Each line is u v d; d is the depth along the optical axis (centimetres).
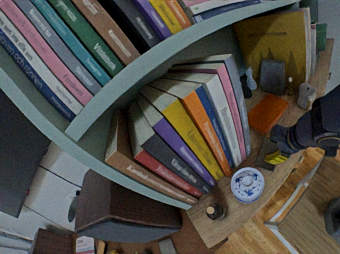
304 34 15.1
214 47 41.5
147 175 18.1
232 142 24.0
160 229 25.6
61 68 8.7
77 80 10.2
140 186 18.3
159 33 11.4
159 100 18.3
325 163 21.9
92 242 42.7
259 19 24.7
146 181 18.6
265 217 52.3
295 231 17.5
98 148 15.0
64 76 9.3
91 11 7.0
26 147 22.3
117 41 10.0
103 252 34.3
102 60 10.9
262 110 35.5
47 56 7.1
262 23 25.2
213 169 27.4
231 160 29.4
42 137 24.9
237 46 45.1
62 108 10.9
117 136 17.2
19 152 20.9
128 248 34.8
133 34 12.6
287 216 22.9
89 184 28.1
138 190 18.5
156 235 28.9
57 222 49.0
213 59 16.3
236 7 12.4
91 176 30.6
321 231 11.3
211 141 20.3
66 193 44.4
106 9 11.0
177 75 24.3
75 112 11.4
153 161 18.2
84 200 24.2
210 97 16.8
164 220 28.8
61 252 33.9
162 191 21.7
